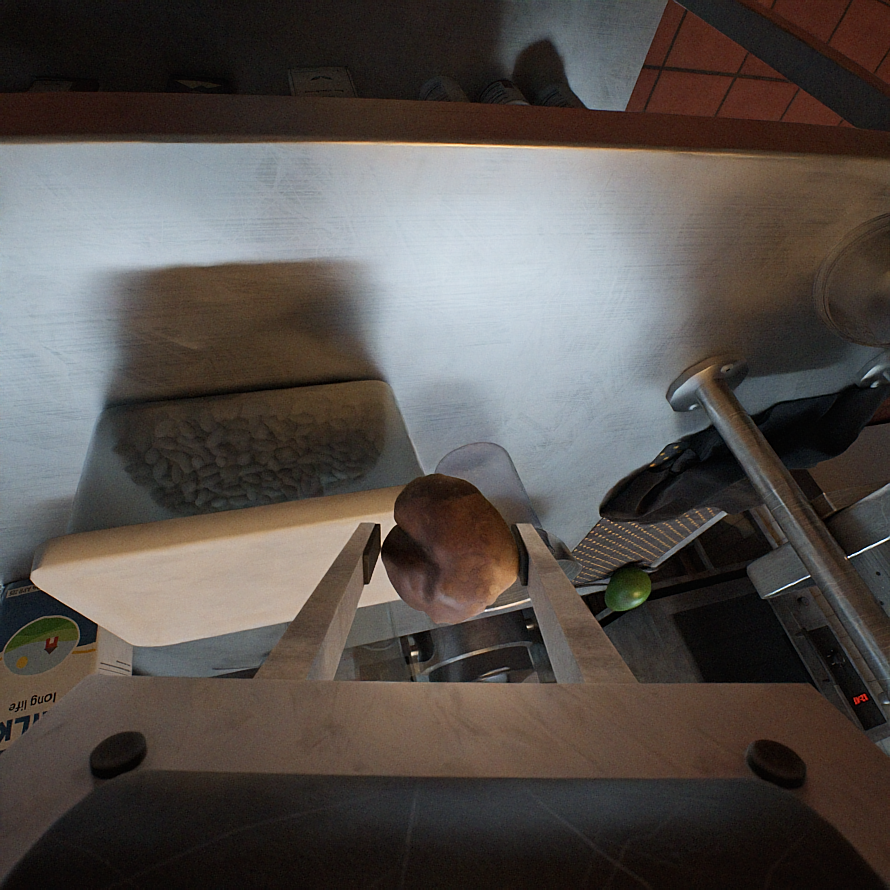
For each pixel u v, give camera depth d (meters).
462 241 0.251
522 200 0.240
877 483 0.362
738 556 2.832
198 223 0.211
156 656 0.701
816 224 0.300
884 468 2.856
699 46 1.015
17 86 0.641
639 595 0.889
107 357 0.257
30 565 0.411
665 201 0.260
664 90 1.077
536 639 2.375
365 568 0.169
